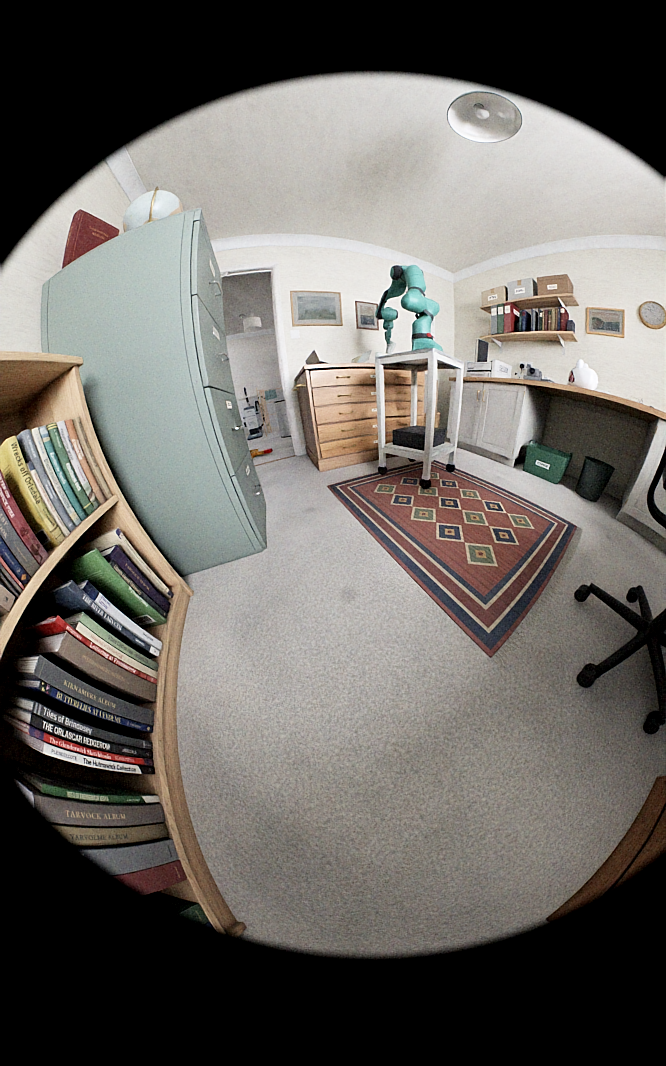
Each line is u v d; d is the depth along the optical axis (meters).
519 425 1.250
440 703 0.314
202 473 0.507
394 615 0.521
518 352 1.370
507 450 1.423
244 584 0.613
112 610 0.202
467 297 1.455
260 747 0.220
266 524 0.928
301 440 1.910
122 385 0.242
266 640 0.450
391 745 0.247
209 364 0.394
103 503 0.243
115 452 0.310
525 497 1.046
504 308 1.076
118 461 0.327
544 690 0.275
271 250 0.721
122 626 0.215
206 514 0.573
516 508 0.940
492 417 1.443
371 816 0.117
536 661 0.342
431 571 0.643
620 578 0.457
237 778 0.145
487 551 0.698
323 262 0.971
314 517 0.962
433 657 0.409
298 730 0.268
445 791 0.150
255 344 2.862
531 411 1.241
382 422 1.145
